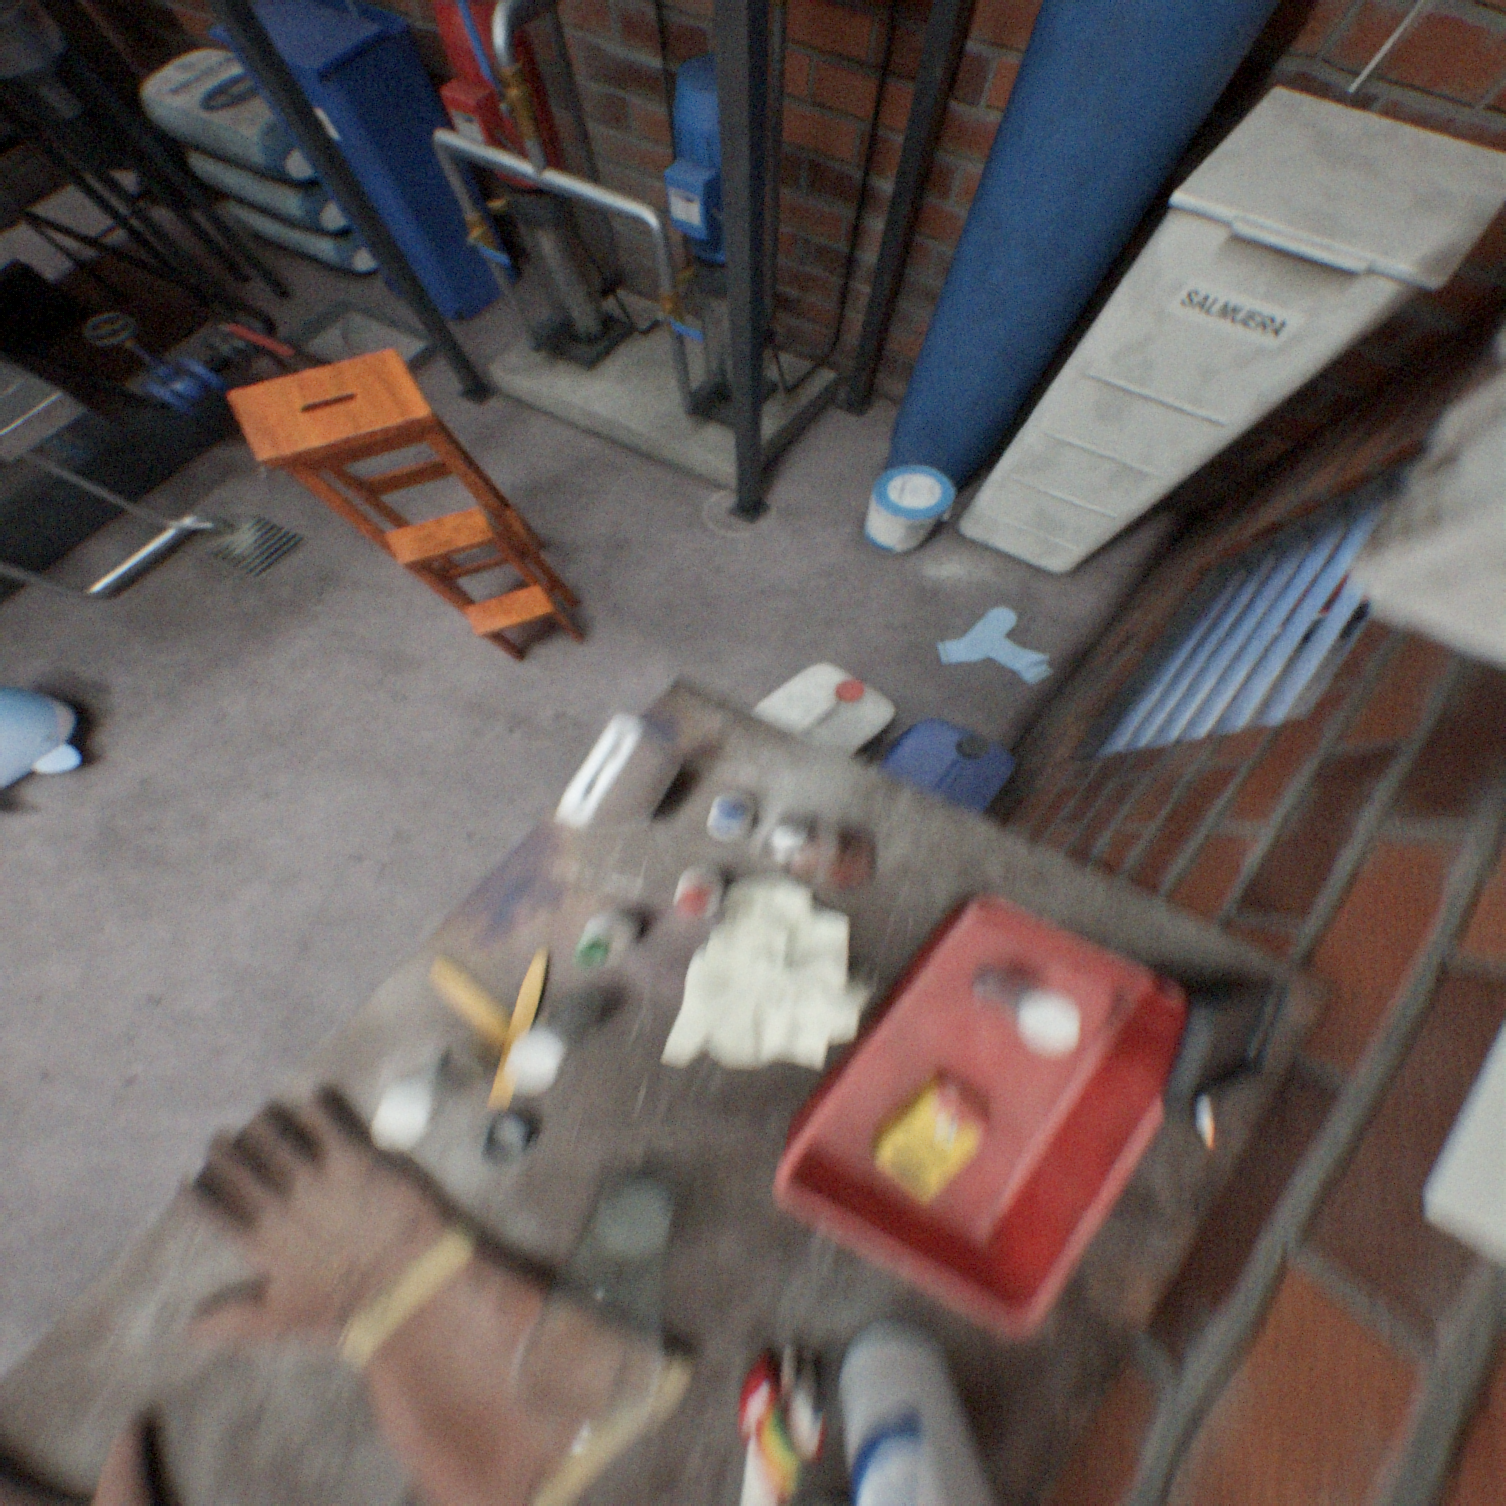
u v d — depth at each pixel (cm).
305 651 137.5
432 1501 27.8
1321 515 92.1
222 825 126.6
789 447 152.8
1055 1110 33.1
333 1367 30.3
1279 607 85.9
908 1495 23.1
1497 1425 20.1
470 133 98.7
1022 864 37.1
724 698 40.1
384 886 123.1
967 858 37.2
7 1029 115.9
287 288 167.7
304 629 139.0
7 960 119.3
